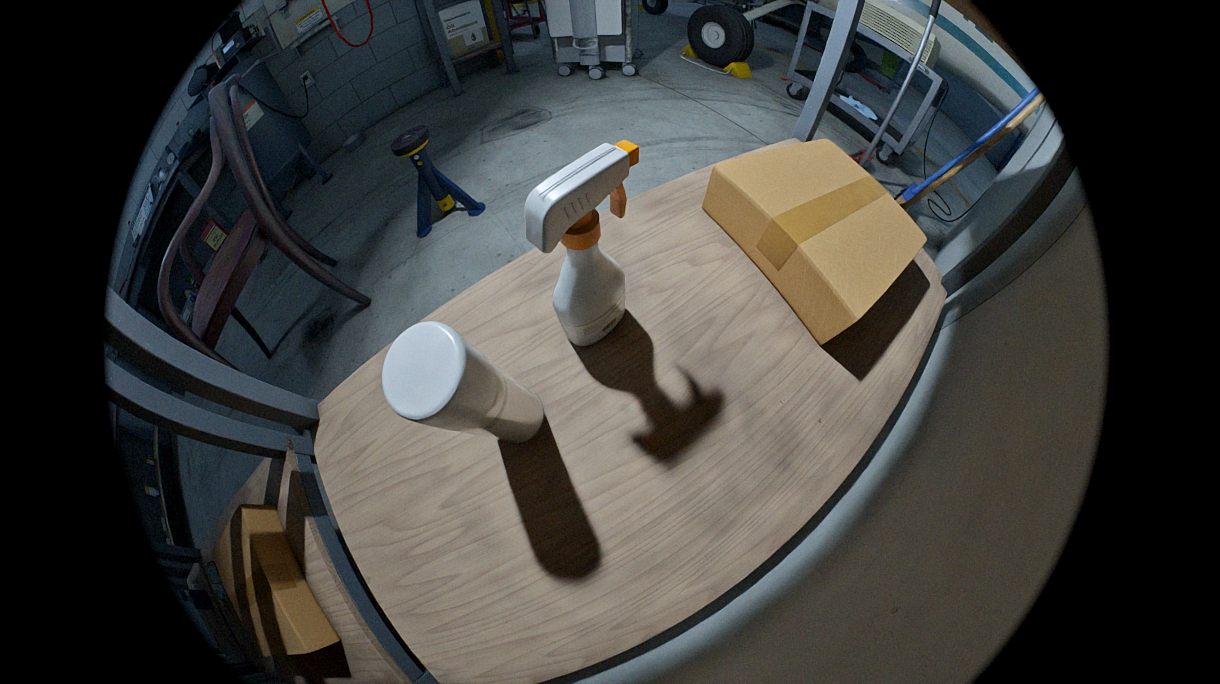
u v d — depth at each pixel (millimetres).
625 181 860
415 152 595
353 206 944
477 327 389
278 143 669
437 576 271
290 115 652
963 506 116
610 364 364
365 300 726
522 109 1092
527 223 192
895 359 346
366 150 1143
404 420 346
